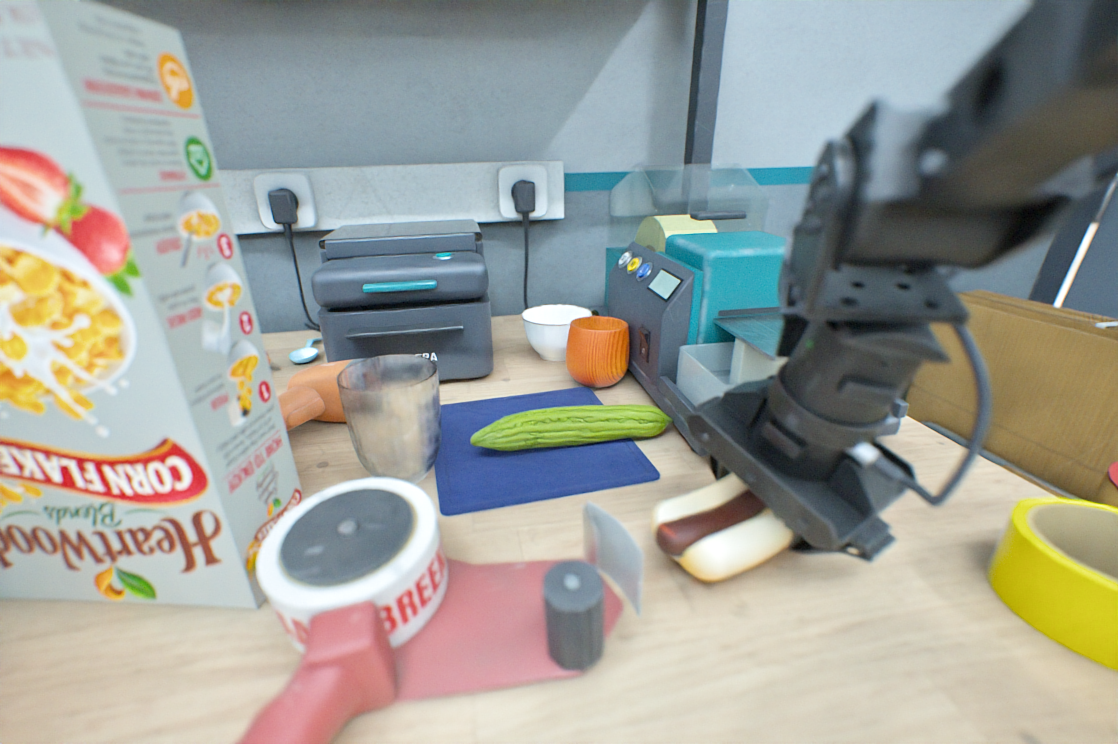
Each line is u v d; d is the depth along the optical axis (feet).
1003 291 3.625
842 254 0.719
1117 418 2.598
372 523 0.997
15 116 0.702
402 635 0.947
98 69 0.716
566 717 0.850
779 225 3.151
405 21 2.427
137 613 1.074
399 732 0.836
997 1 2.843
